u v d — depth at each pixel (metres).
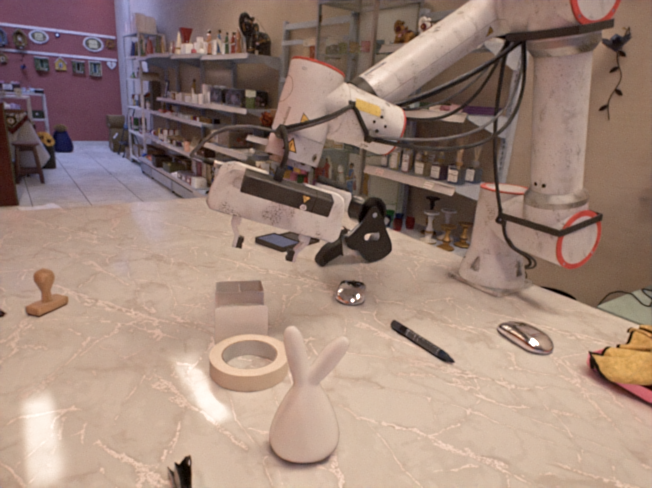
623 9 1.773
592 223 0.872
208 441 0.538
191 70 5.665
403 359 0.738
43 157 5.760
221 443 0.536
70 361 0.669
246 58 3.990
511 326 0.827
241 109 3.849
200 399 0.609
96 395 0.602
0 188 4.381
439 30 0.811
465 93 2.416
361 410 0.611
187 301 0.881
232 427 0.563
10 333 0.730
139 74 6.267
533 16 0.758
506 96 2.224
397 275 1.090
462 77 0.805
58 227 1.253
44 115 7.647
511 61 2.068
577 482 0.518
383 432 0.573
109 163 7.103
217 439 0.542
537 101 0.814
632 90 1.783
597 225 0.884
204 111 5.426
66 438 0.527
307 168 0.665
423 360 0.740
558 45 0.742
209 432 0.552
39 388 0.607
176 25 5.904
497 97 0.880
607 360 0.705
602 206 1.926
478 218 1.035
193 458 0.512
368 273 1.089
